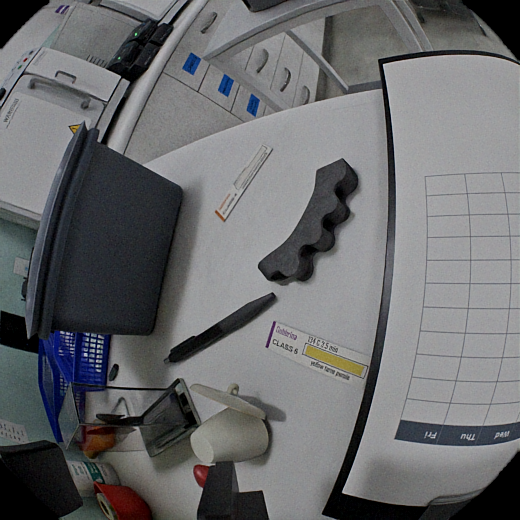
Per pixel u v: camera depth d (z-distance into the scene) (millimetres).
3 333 524
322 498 135
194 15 742
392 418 112
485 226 103
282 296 202
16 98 458
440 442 90
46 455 55
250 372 204
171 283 299
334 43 1464
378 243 164
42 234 286
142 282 287
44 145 567
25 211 558
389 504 93
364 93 193
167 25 730
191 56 790
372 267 163
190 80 803
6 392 461
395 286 130
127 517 209
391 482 97
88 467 292
